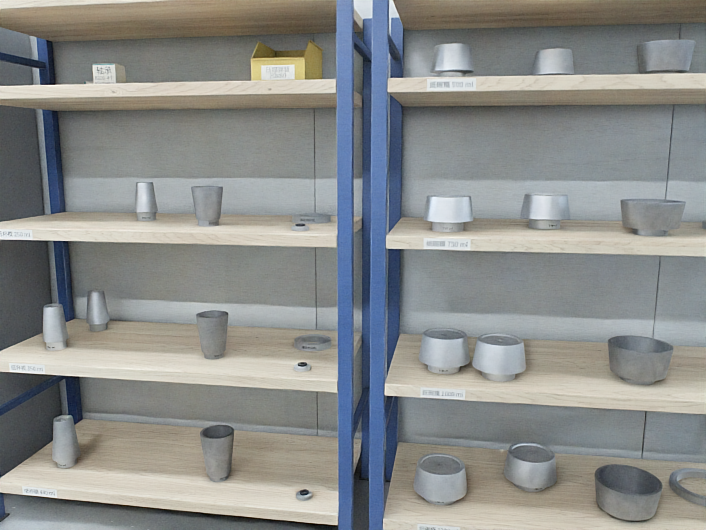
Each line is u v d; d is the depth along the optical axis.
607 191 2.028
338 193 1.654
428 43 2.034
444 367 1.800
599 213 2.045
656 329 2.081
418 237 1.641
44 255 2.359
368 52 1.948
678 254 1.546
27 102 1.881
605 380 1.752
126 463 2.124
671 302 2.058
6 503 2.131
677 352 1.999
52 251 2.384
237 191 2.226
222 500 1.899
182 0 1.630
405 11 1.756
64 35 2.104
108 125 2.258
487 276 2.139
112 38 2.163
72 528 1.990
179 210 2.273
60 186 2.298
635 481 1.885
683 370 1.832
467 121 2.059
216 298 2.312
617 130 1.991
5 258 2.151
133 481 2.007
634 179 2.009
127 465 2.111
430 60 2.043
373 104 1.599
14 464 2.225
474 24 1.931
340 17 1.573
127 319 2.385
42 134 2.305
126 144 2.260
